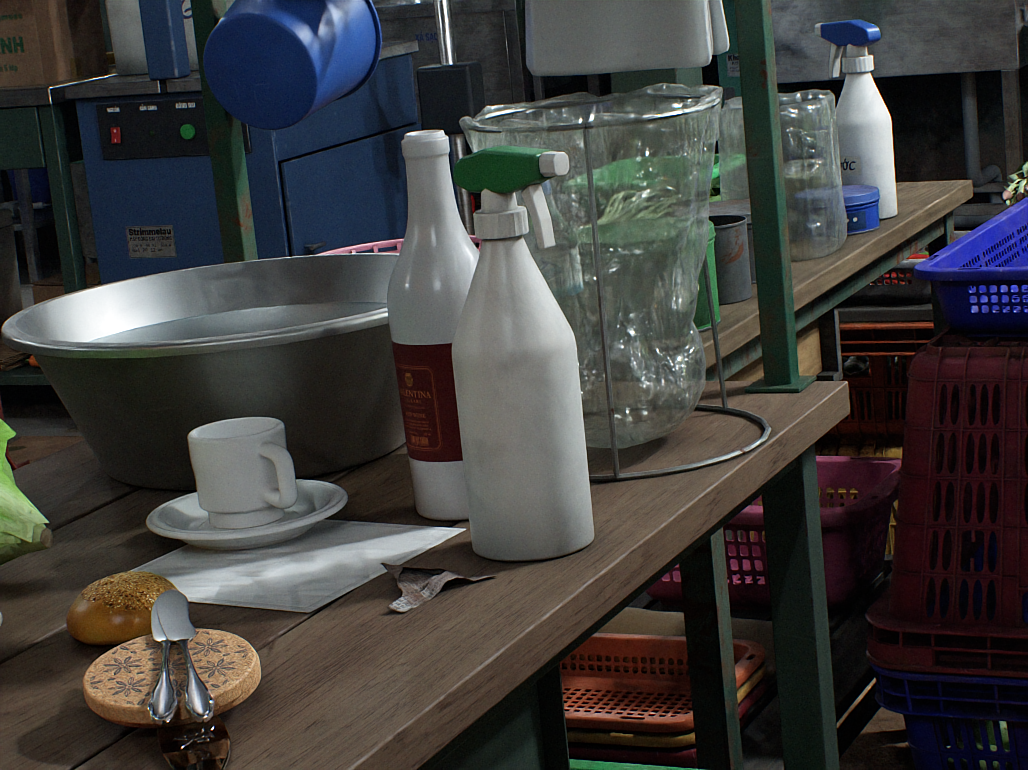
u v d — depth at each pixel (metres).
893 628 2.445
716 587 2.246
